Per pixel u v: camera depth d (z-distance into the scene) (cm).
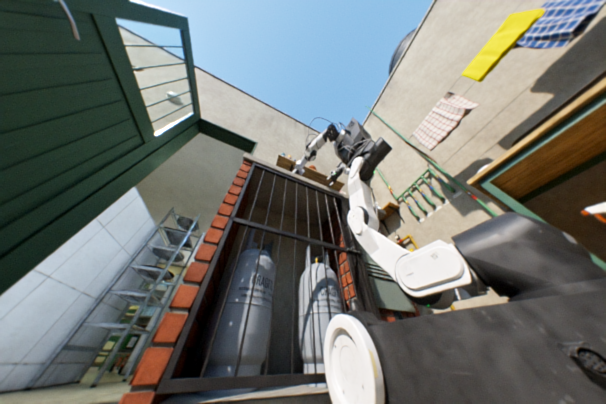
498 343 23.9
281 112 328.5
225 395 44.0
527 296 28.7
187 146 309.8
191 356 59.7
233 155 323.9
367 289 76.6
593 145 72.3
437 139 125.8
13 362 81.1
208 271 51.6
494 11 137.5
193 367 63.7
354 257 93.1
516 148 73.9
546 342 21.5
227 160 331.9
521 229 33.1
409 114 204.4
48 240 75.5
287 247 121.1
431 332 30.6
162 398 39.2
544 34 92.5
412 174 179.5
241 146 205.8
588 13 79.0
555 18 90.3
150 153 124.5
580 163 79.0
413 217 166.3
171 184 376.2
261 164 104.6
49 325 93.0
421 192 158.7
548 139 67.2
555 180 85.1
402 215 179.8
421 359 30.6
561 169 81.4
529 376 21.1
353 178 92.5
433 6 207.2
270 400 41.2
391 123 234.3
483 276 36.0
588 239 76.3
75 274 100.6
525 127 104.4
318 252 131.7
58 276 91.7
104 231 112.9
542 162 78.5
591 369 18.2
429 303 42.9
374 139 266.8
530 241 31.6
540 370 20.8
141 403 32.4
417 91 200.3
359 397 34.8
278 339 82.0
